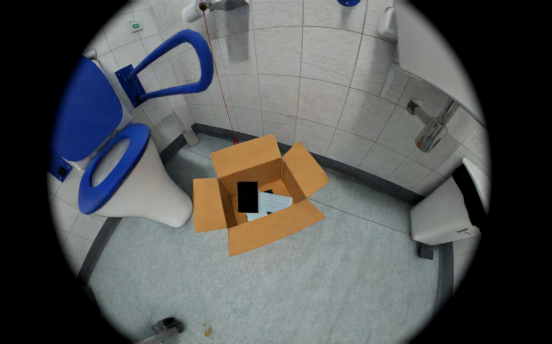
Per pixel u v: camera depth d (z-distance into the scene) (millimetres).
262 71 463
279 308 345
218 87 622
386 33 138
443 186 291
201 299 357
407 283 288
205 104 780
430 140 182
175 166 840
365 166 585
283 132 694
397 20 75
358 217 555
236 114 740
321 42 284
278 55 381
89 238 312
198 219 373
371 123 415
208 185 479
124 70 333
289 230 336
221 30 344
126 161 203
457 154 215
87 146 223
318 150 675
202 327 271
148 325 206
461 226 150
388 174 532
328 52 302
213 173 778
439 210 284
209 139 1003
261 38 342
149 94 399
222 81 579
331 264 440
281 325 296
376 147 476
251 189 590
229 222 450
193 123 1007
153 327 165
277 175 690
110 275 307
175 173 797
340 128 512
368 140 477
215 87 629
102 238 410
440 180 337
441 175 321
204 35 375
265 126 719
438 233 255
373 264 401
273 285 408
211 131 1016
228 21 305
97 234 376
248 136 857
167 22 313
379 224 513
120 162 205
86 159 246
